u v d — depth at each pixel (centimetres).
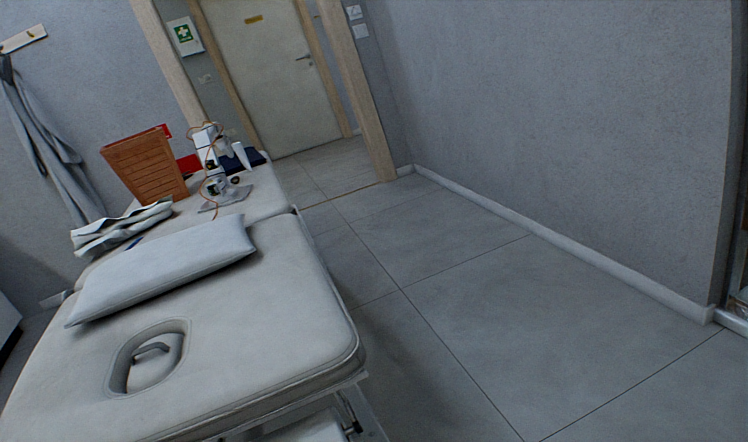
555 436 101.3
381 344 148.4
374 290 180.4
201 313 79.0
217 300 82.1
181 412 57.0
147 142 147.8
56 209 229.3
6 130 201.9
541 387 115.9
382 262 200.5
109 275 90.0
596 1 103.0
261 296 79.4
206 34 375.6
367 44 259.6
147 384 65.0
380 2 227.9
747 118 87.2
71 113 213.1
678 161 104.1
